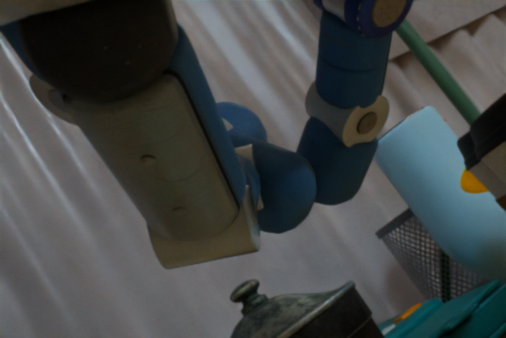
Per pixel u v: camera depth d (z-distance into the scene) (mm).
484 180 338
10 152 576
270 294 596
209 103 98
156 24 80
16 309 521
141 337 550
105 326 532
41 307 521
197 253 120
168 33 82
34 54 79
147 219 112
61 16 76
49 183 580
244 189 118
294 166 157
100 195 577
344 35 158
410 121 482
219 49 724
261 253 622
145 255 567
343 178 182
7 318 516
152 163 95
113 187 585
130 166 96
